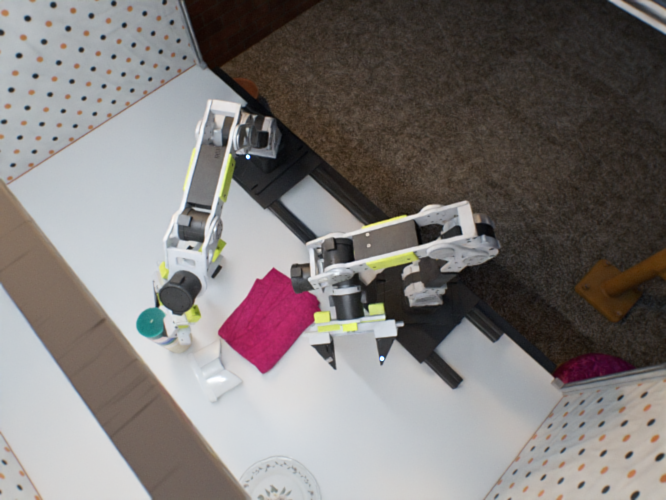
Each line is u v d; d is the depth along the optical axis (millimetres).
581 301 2050
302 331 1106
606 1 2872
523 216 2222
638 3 428
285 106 2481
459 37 2720
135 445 241
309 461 1002
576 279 2094
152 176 1297
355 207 1233
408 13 2797
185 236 789
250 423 1032
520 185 2295
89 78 1234
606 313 1999
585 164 2358
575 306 2040
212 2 2244
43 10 1033
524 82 2579
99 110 1329
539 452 933
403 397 1061
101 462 994
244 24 2499
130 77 1327
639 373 798
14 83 1099
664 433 643
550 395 1068
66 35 1109
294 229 1202
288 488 972
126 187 1281
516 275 2097
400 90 2542
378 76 2582
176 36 1344
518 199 2264
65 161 1313
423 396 1062
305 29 2725
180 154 1330
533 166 2344
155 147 1338
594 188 2298
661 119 2485
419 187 2280
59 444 1007
